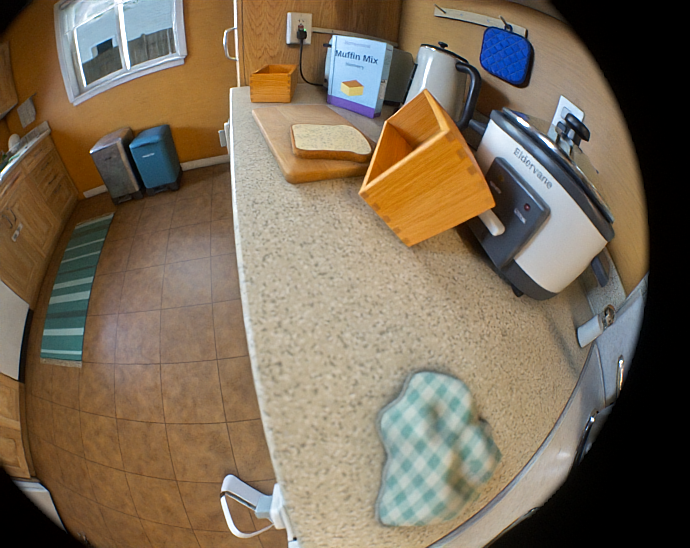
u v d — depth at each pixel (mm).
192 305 1124
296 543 89
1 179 562
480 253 212
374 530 58
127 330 997
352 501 80
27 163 850
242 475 615
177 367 913
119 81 1079
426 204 170
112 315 1039
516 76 209
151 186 1624
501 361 131
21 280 814
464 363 138
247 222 230
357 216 239
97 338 936
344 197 259
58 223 1337
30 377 623
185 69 1226
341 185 274
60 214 1368
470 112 288
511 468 55
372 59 347
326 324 166
